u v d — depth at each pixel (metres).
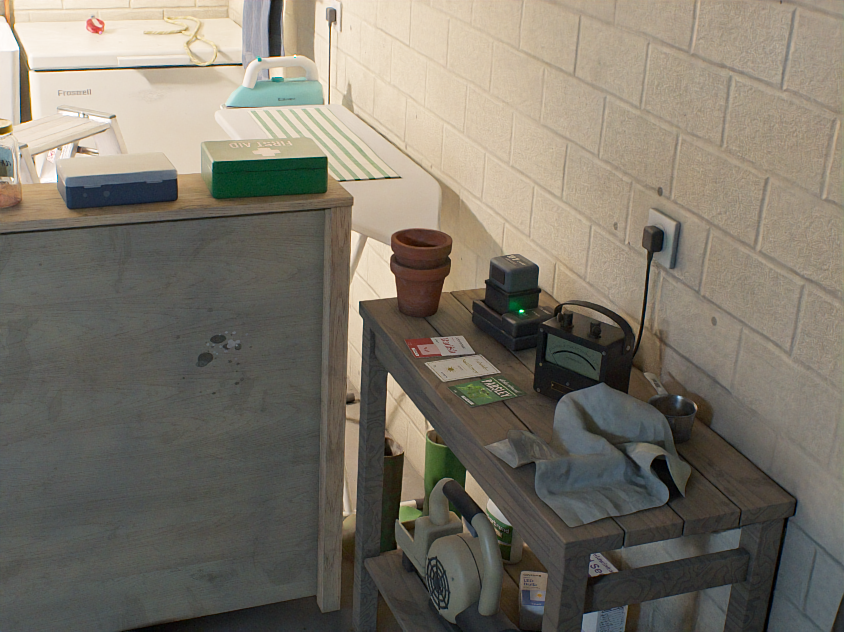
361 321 3.842
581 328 2.143
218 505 2.753
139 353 2.546
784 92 1.863
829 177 1.790
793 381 1.914
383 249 3.587
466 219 3.012
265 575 2.871
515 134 2.717
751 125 1.945
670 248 2.171
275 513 2.815
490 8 2.768
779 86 1.873
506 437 2.063
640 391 2.239
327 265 2.590
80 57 4.261
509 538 2.718
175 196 2.439
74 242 2.408
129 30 4.620
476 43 2.855
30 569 2.649
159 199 2.429
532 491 1.913
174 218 2.404
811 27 1.793
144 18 4.893
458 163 3.022
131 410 2.589
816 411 1.870
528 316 2.363
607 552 2.524
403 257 2.429
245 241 2.534
